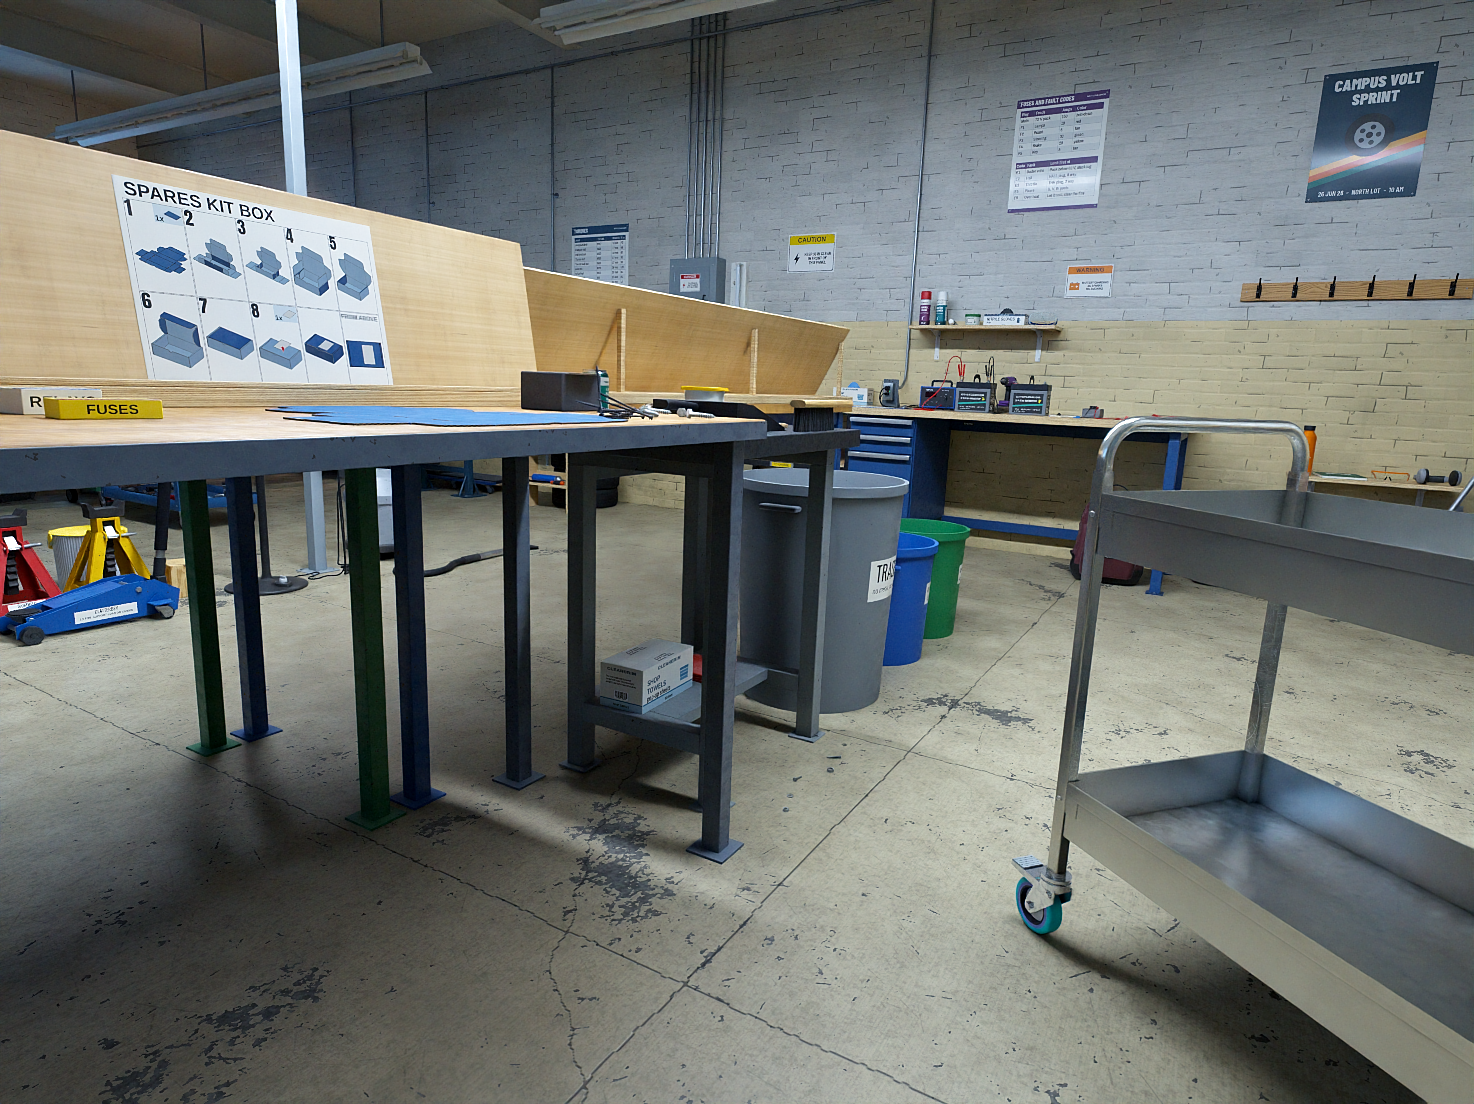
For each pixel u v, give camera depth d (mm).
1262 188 4432
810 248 5734
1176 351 4736
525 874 1686
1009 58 4951
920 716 2584
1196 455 4760
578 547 2045
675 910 1590
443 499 6609
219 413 1160
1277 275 4453
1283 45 4304
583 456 1997
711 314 2768
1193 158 4566
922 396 5218
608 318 2376
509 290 1870
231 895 1583
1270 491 1532
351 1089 1168
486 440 1045
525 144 6835
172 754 2142
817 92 5559
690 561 2496
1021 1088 1213
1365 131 4187
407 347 1635
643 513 6303
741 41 5775
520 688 2016
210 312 1326
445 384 1709
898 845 1848
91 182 1196
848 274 5630
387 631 3218
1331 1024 1048
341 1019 1292
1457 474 4024
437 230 1709
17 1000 1305
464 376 1752
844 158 5531
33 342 1131
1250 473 4641
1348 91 4197
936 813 1994
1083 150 4822
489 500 6651
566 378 1665
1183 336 4709
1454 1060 921
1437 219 4101
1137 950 1527
